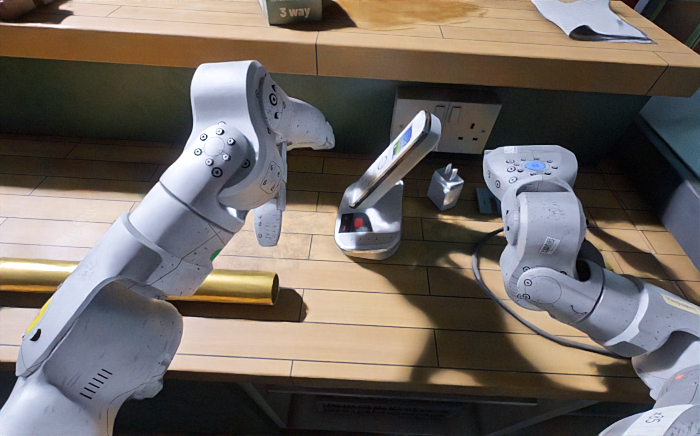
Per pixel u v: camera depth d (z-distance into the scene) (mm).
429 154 566
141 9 421
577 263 299
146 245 187
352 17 434
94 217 452
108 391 183
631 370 352
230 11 430
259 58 396
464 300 396
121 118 532
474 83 410
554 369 349
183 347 346
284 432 1057
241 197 213
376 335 364
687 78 396
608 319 257
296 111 285
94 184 493
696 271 439
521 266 272
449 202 481
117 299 194
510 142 540
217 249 217
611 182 548
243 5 447
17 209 455
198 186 195
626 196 528
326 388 674
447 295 399
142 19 400
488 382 337
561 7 473
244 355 344
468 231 466
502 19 456
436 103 449
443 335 367
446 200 471
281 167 238
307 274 410
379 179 402
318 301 387
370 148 560
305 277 407
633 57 393
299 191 502
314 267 417
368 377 335
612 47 409
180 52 394
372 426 942
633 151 539
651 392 266
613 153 580
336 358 346
